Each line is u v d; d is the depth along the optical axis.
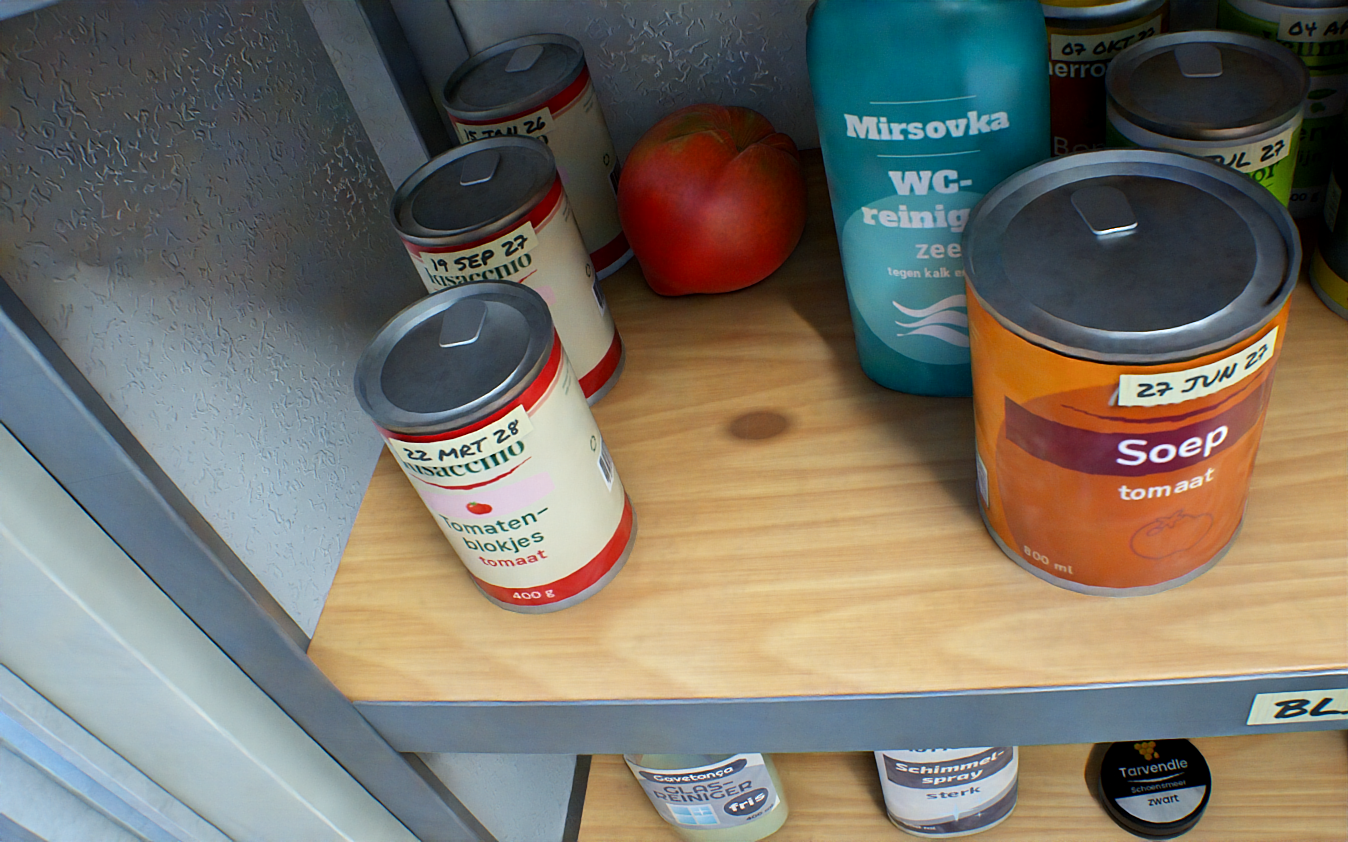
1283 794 0.609
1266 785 0.615
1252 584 0.349
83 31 0.406
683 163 0.462
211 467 0.468
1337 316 0.420
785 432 0.452
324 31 0.578
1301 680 0.326
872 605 0.383
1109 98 0.379
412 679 0.410
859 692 0.362
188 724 0.442
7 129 0.367
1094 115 0.448
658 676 0.385
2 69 0.366
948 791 0.593
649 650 0.394
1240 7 0.417
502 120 0.486
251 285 0.507
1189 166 0.331
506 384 0.351
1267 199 0.308
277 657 0.385
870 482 0.422
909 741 0.380
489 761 0.715
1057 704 0.350
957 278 0.393
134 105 0.434
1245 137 0.350
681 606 0.404
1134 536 0.335
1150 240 0.313
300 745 0.496
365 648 0.426
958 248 0.382
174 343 0.450
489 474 0.360
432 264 0.429
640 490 0.449
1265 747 0.631
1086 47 0.425
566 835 0.836
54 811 0.538
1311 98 0.421
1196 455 0.308
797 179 0.476
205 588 0.354
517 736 0.412
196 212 0.470
